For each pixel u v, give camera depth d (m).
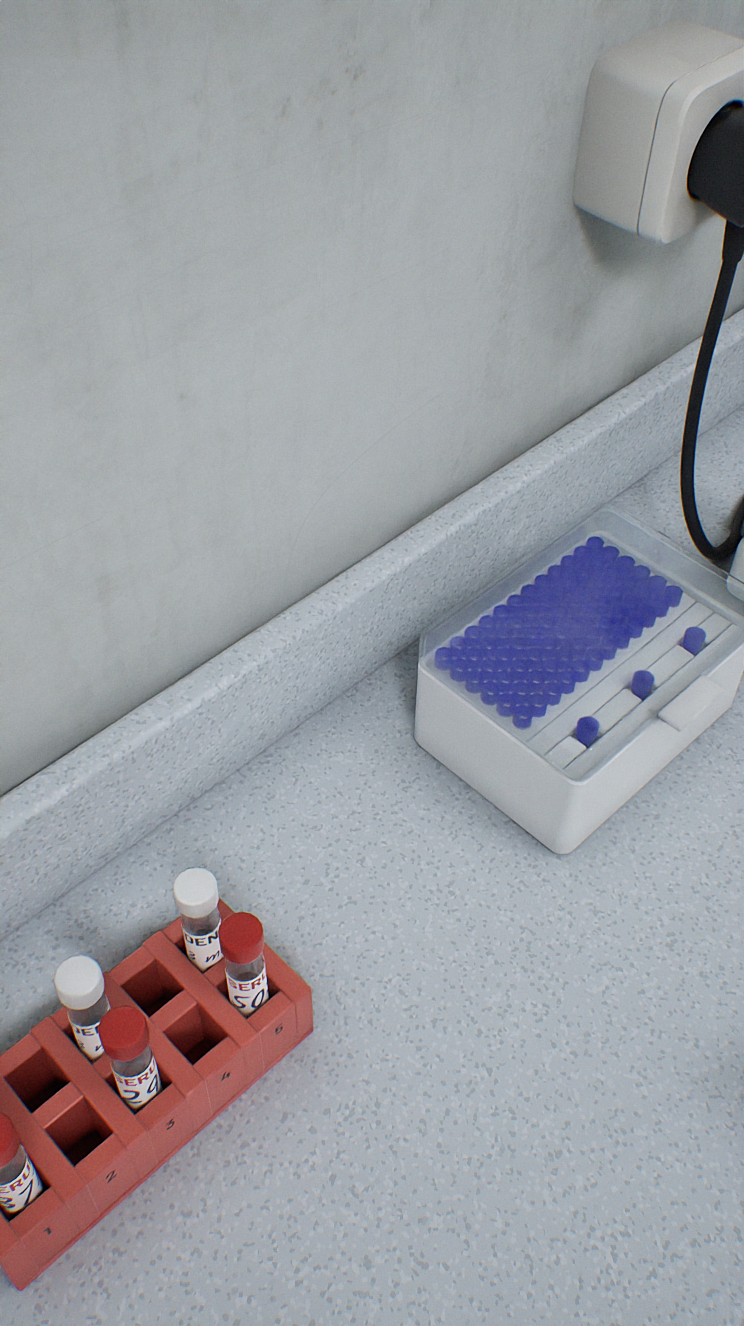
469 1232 0.418
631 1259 0.414
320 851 0.518
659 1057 0.460
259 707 0.528
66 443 0.407
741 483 0.681
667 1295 0.407
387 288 0.480
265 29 0.373
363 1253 0.413
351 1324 0.399
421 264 0.487
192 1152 0.435
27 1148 0.401
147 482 0.444
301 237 0.432
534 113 0.486
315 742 0.556
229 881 0.508
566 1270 0.411
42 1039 0.426
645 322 0.645
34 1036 0.427
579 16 0.473
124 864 0.512
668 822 0.530
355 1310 0.402
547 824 0.508
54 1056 0.422
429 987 0.478
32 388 0.384
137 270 0.388
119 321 0.394
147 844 0.519
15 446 0.392
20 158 0.339
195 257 0.402
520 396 0.596
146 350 0.409
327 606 0.530
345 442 0.516
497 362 0.565
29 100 0.332
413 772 0.546
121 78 0.348
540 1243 0.416
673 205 0.508
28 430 0.392
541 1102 0.448
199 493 0.468
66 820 0.473
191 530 0.476
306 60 0.391
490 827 0.527
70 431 0.405
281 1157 0.434
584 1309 0.403
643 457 0.667
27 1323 0.398
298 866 0.513
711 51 0.497
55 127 0.341
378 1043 0.462
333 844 0.520
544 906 0.502
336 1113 0.444
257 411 0.465
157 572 0.475
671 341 0.678
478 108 0.461
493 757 0.512
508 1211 0.423
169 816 0.525
